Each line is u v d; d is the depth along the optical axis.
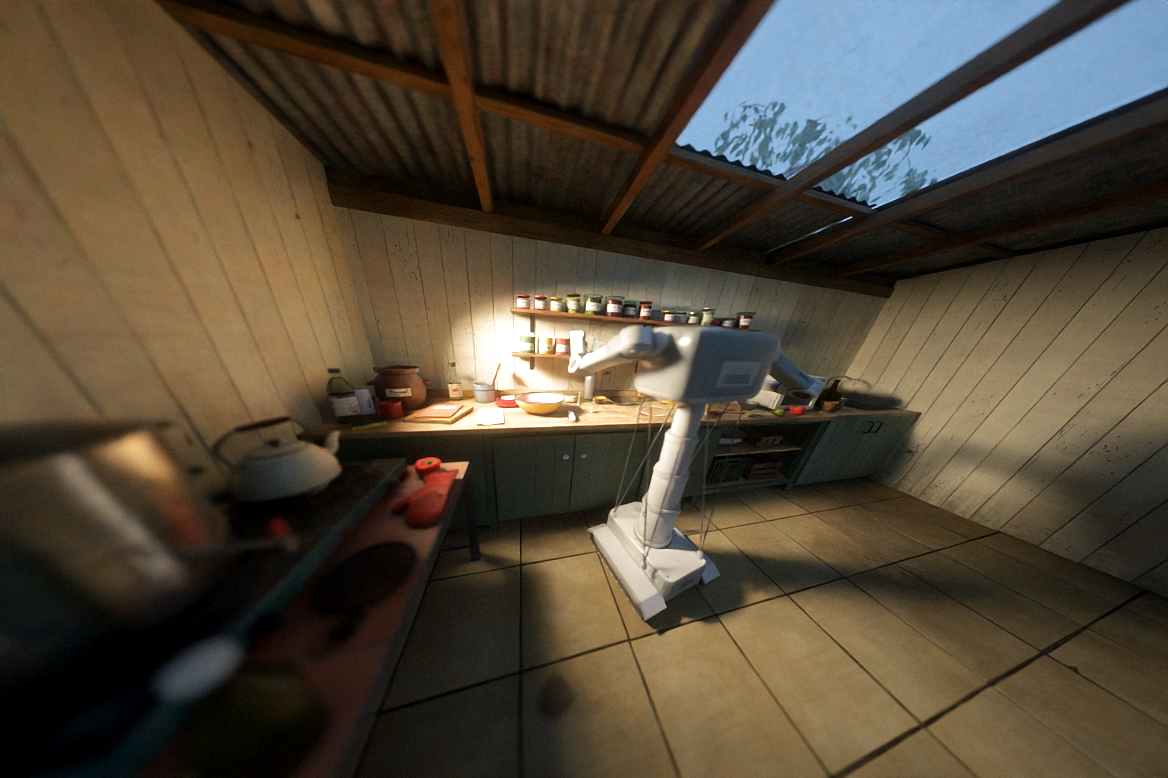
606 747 0.648
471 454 1.096
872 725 0.715
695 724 0.697
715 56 0.551
